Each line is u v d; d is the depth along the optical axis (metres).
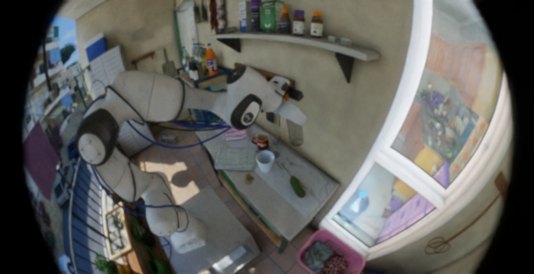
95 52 0.892
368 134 0.590
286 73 0.801
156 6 1.384
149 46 1.728
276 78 0.508
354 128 0.637
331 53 0.550
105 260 0.355
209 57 1.142
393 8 0.256
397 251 0.615
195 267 0.499
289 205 0.770
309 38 0.432
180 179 1.855
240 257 1.032
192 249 0.561
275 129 1.139
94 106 0.169
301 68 0.710
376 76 0.452
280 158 1.017
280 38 0.478
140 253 0.892
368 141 0.603
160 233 0.323
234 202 1.648
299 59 0.690
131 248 0.652
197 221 0.602
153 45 1.770
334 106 0.672
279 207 0.764
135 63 1.658
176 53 2.147
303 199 0.792
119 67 1.322
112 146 0.192
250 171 0.943
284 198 0.802
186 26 1.930
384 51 0.378
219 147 1.102
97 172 0.197
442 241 0.274
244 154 1.026
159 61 2.003
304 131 0.912
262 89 0.426
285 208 0.758
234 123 0.421
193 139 2.459
